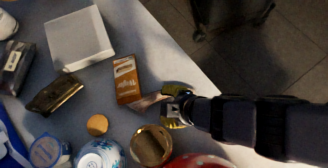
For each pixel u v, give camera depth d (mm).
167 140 391
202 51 1479
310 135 149
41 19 583
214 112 227
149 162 380
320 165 145
